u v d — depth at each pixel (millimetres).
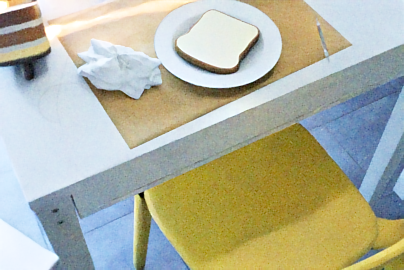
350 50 878
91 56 818
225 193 1064
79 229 811
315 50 876
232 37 858
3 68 839
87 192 757
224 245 996
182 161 823
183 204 1046
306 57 866
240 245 997
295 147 1133
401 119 1175
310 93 868
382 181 1357
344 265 976
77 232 814
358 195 1062
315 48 879
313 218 1034
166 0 944
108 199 796
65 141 758
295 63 857
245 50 842
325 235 1012
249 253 987
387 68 937
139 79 801
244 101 808
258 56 847
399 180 1544
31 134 764
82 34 889
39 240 1479
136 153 747
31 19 780
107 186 771
